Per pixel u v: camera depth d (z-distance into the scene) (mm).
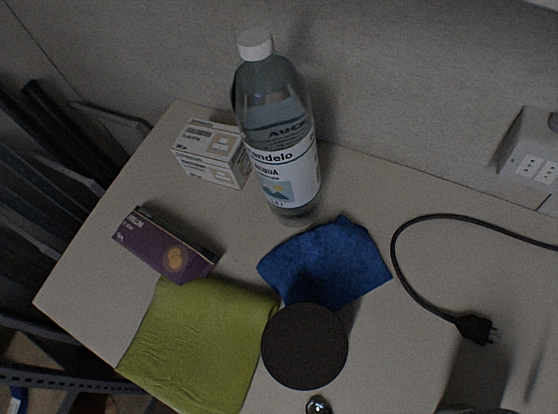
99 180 1108
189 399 463
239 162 590
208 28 530
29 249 1029
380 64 446
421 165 580
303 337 396
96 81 874
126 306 561
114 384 989
